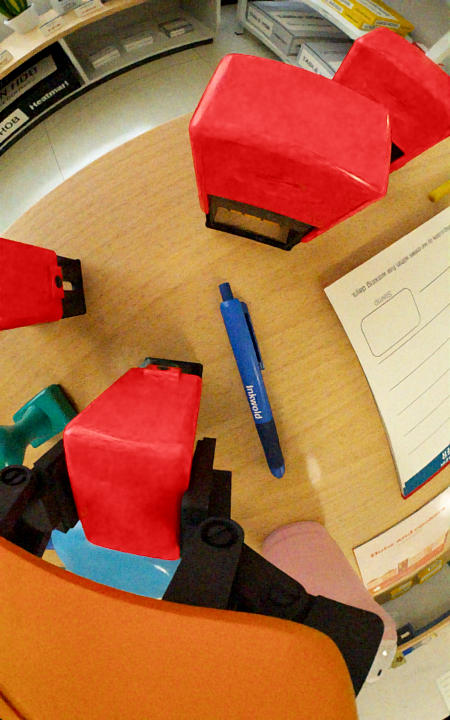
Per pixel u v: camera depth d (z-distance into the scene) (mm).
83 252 139
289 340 152
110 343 150
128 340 150
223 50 660
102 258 140
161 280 144
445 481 186
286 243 138
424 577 1043
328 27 423
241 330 138
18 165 737
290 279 146
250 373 143
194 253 142
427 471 170
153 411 79
